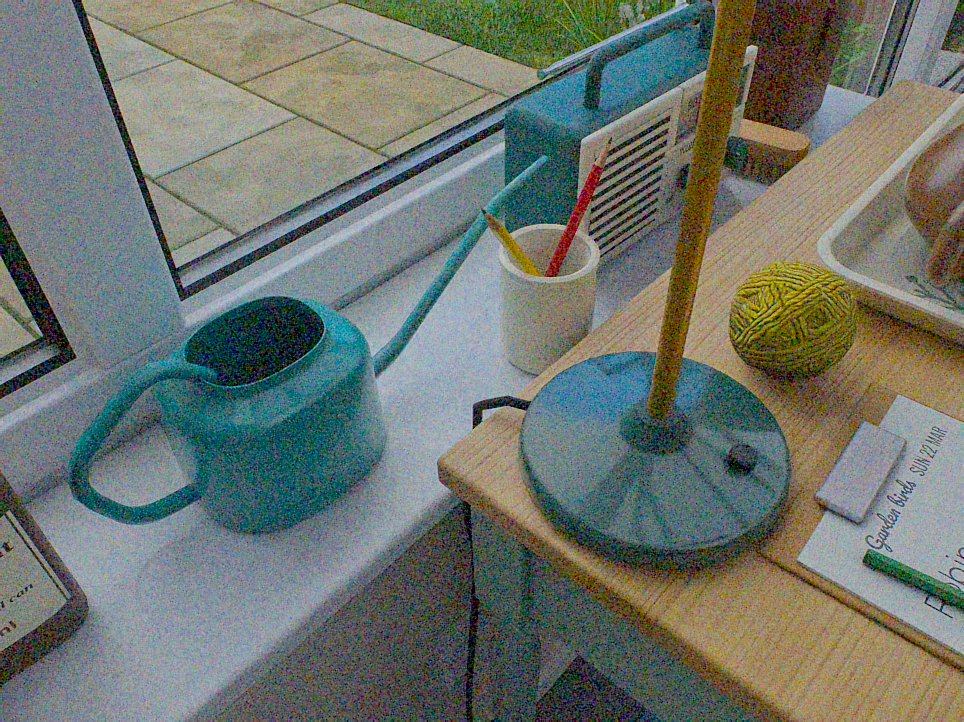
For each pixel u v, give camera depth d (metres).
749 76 0.691
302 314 0.527
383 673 0.638
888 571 0.385
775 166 0.759
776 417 0.474
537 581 0.492
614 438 0.430
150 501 0.503
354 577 0.465
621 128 0.581
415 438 0.539
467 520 0.539
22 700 0.411
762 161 0.773
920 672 0.358
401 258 0.675
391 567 0.566
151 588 0.458
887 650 0.366
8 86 0.390
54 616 0.417
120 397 0.407
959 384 0.491
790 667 0.361
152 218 0.504
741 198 0.754
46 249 0.444
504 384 0.576
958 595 0.372
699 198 0.328
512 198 0.641
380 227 0.638
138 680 0.418
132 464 0.526
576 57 0.610
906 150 0.643
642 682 0.467
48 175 0.424
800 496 0.426
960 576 0.387
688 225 0.338
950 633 0.365
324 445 0.465
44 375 0.497
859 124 0.743
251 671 0.427
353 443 0.486
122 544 0.480
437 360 0.595
